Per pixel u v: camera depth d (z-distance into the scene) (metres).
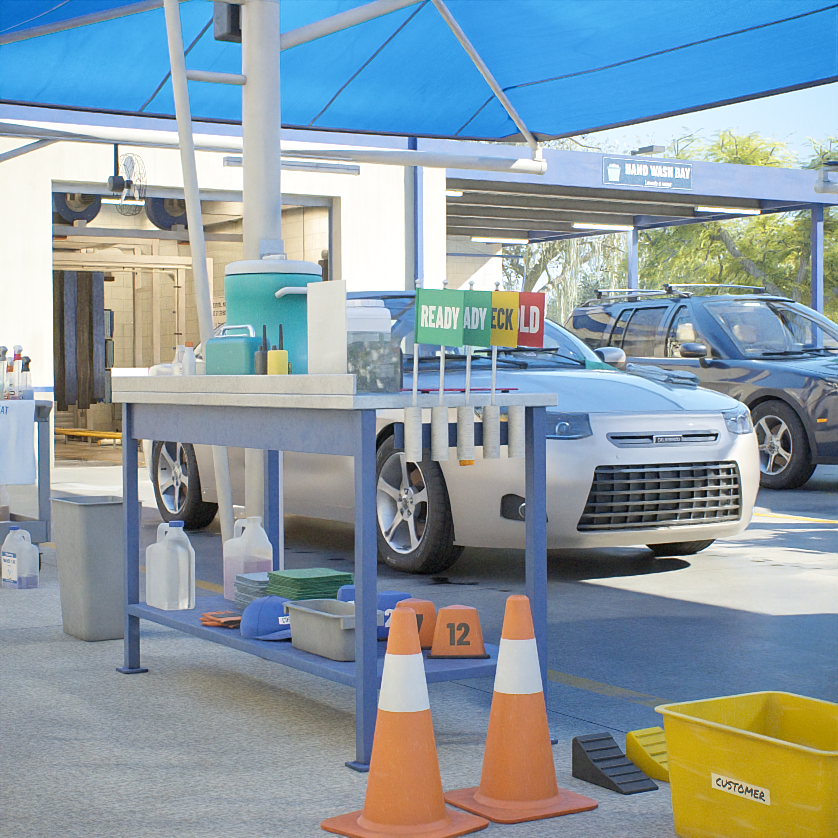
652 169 21.638
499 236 29.304
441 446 3.985
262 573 5.208
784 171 22.845
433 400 4.027
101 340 23.584
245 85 5.973
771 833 3.128
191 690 4.977
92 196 19.242
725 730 3.191
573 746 3.869
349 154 13.503
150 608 5.177
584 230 28.194
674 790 3.367
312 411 4.185
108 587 5.914
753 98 11.871
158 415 5.062
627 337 16.001
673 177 21.823
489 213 25.597
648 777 3.780
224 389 4.534
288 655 4.294
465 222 27.150
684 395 8.048
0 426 7.667
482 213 25.530
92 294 23.524
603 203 24.861
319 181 18.637
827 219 48.318
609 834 3.393
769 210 24.824
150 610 5.133
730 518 7.848
